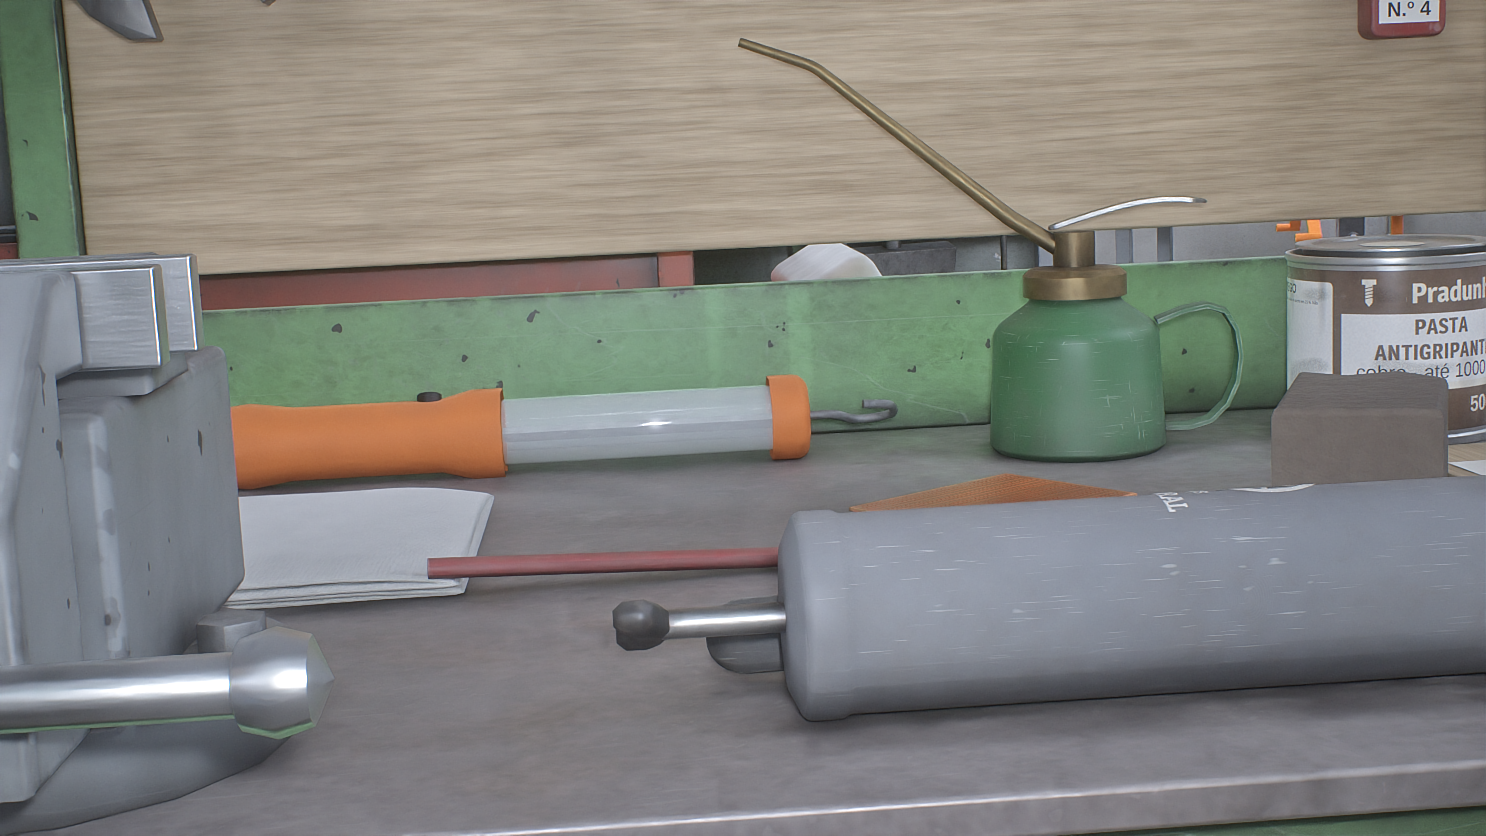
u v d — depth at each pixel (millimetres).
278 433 892
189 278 484
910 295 986
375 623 646
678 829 452
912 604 494
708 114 943
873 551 500
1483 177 977
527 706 544
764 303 981
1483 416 890
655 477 892
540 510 826
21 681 364
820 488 847
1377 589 502
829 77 901
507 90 934
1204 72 958
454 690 563
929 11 944
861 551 500
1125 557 501
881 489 839
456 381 975
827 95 946
